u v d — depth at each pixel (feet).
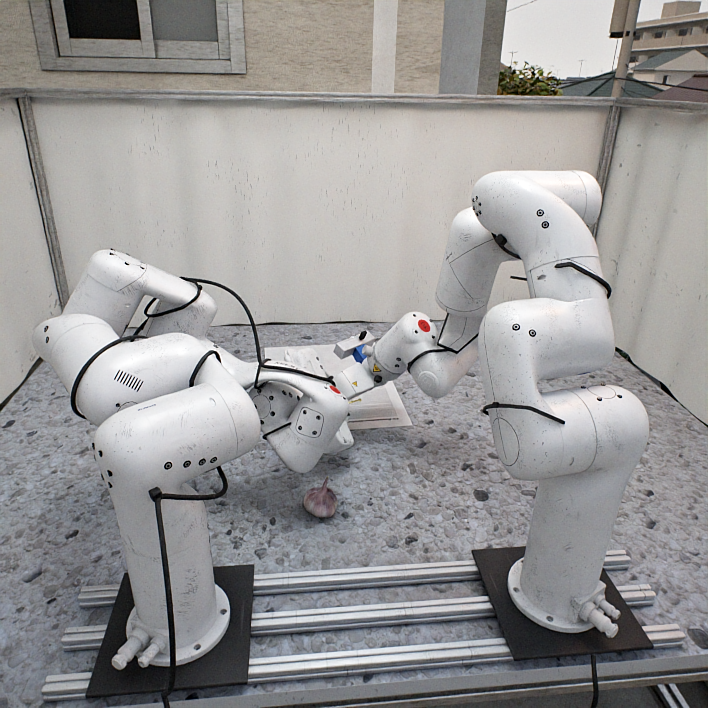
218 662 2.257
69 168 4.788
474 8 10.822
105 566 2.797
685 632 2.520
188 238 5.148
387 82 5.211
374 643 2.443
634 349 4.921
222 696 2.224
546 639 2.376
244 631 2.385
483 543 2.981
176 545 2.072
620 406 2.093
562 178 2.427
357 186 5.111
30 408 4.089
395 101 4.737
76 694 2.192
